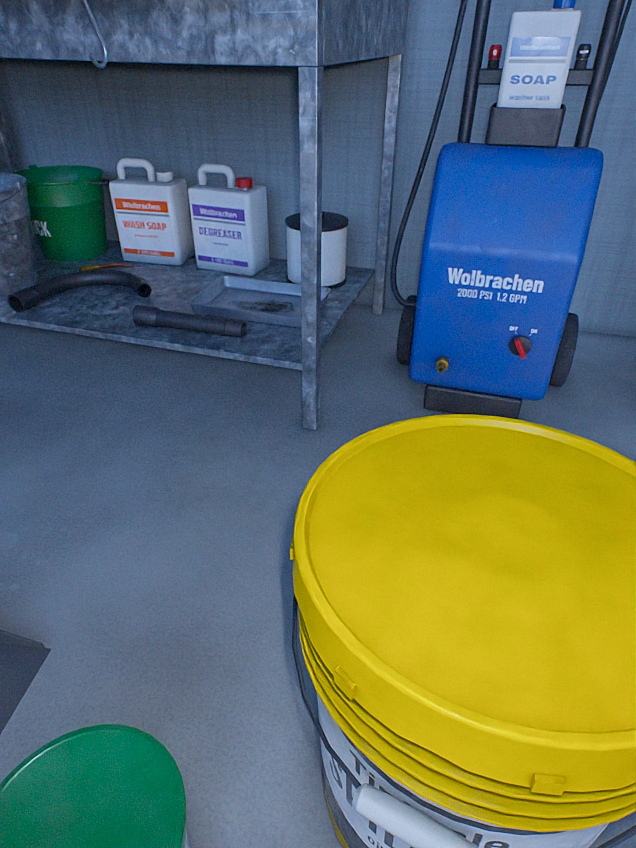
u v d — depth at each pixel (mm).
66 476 1068
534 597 380
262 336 1258
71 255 1662
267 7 813
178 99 1605
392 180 1495
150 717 692
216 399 1296
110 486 1044
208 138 1637
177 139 1667
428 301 1114
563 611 371
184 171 1712
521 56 960
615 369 1417
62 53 938
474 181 1024
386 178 1489
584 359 1461
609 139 1351
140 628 794
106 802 496
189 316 1257
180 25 860
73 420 1223
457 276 1070
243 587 853
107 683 728
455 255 1051
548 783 309
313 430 1194
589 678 333
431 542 420
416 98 1425
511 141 1019
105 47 878
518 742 298
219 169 1491
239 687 723
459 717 306
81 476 1068
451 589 385
